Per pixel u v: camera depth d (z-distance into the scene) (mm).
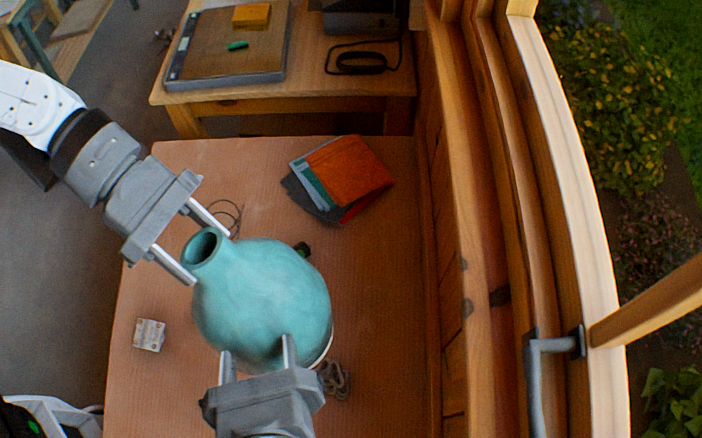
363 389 739
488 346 416
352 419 716
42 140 376
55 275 1751
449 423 606
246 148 970
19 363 1551
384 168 916
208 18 1078
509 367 404
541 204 429
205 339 482
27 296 1701
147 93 2229
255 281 461
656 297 230
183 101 1011
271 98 1052
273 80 993
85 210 1903
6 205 1935
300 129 1667
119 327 788
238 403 383
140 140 2078
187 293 821
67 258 1790
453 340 618
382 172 906
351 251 856
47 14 2516
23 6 1445
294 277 484
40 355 1576
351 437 701
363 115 1743
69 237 1839
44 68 1752
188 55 1010
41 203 1931
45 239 1836
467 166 509
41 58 1688
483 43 532
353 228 878
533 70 452
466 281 447
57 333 1627
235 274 456
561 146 404
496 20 539
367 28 1053
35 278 1743
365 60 1033
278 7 1084
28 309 1672
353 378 749
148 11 2611
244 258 468
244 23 1045
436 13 642
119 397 725
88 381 1539
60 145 376
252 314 454
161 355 765
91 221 1875
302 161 939
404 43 1061
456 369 587
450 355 633
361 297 815
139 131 2106
